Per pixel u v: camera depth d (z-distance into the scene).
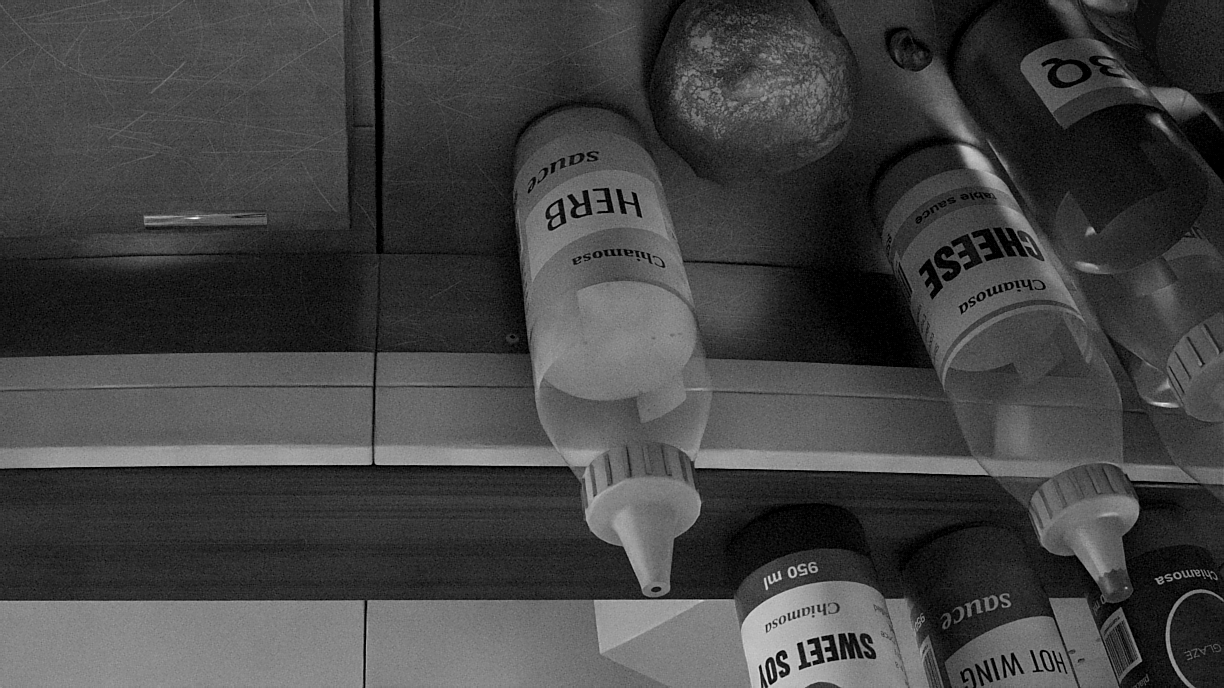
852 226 0.560
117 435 0.468
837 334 0.554
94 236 0.549
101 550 0.528
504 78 0.482
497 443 0.476
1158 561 0.501
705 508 0.516
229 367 0.495
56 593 0.561
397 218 0.551
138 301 0.542
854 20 0.453
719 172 0.474
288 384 0.491
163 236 0.553
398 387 0.492
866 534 0.539
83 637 1.489
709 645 1.047
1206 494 0.514
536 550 0.542
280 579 0.557
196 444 0.467
